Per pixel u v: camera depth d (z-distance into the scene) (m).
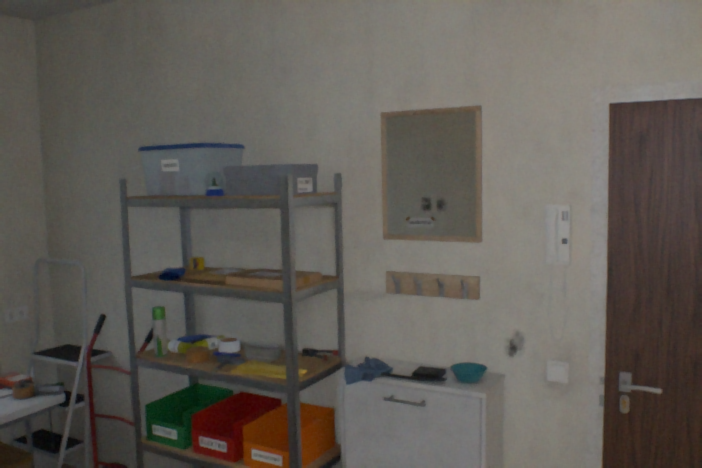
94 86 3.456
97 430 3.726
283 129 2.876
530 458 2.460
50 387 3.162
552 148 2.311
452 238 2.514
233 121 3.010
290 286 2.424
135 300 3.454
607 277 2.232
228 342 2.920
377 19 2.600
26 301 3.674
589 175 2.257
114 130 3.410
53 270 3.781
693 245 2.087
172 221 3.263
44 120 3.693
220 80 3.025
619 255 2.205
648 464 2.220
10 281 3.584
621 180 2.179
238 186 2.615
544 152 2.326
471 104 2.443
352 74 2.680
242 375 2.588
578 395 2.348
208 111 3.079
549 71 2.289
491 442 2.347
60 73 3.585
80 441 3.443
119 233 3.466
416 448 2.421
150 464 3.527
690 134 2.060
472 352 2.537
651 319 2.173
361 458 2.547
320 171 2.802
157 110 3.242
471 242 2.496
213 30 3.018
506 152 2.395
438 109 2.491
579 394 2.346
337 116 2.734
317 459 2.707
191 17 3.076
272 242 2.966
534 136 2.338
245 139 2.985
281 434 2.885
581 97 2.245
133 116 3.330
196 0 3.052
